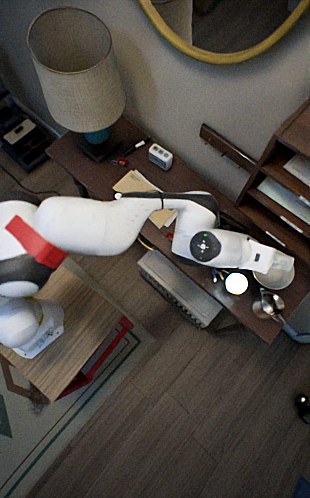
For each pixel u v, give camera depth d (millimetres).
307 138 535
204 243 613
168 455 1508
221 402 1587
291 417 1570
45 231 503
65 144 1145
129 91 1062
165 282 1485
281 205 706
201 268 993
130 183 1088
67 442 1519
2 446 1513
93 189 1084
